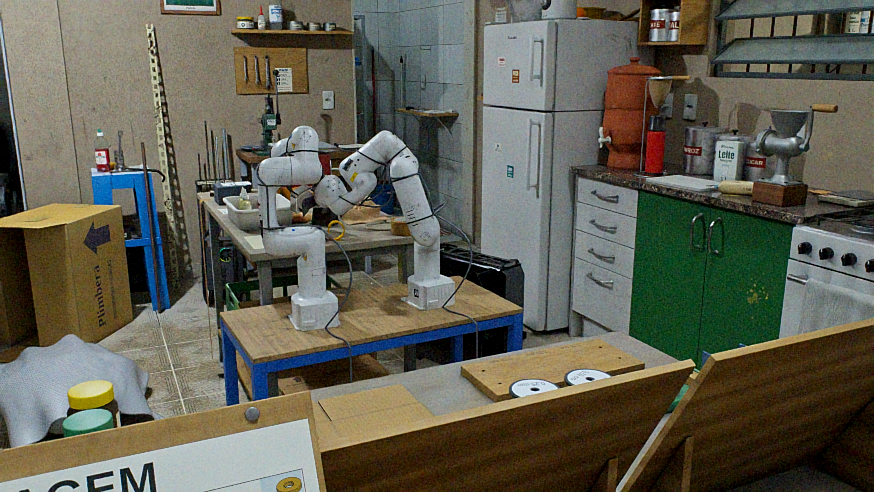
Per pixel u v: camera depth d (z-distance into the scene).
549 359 1.389
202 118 4.560
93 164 4.351
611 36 3.483
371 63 6.634
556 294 3.680
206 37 4.467
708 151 3.211
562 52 3.385
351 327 2.084
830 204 2.569
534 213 3.578
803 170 2.953
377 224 2.621
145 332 3.785
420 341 2.097
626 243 3.243
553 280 3.652
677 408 0.755
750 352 0.718
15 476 0.414
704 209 2.804
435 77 5.960
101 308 3.659
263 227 2.013
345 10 4.798
